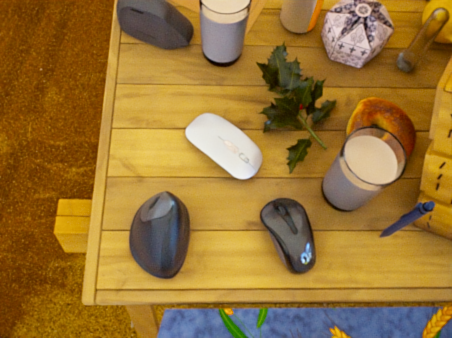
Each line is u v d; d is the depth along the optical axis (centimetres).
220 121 59.2
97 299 51.5
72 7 162.4
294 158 58.1
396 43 67.9
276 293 52.6
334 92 64.0
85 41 156.8
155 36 63.6
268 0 70.1
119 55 64.9
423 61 66.9
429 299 53.2
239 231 55.4
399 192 58.4
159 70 64.1
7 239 128.5
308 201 57.3
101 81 150.7
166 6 61.0
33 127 142.8
